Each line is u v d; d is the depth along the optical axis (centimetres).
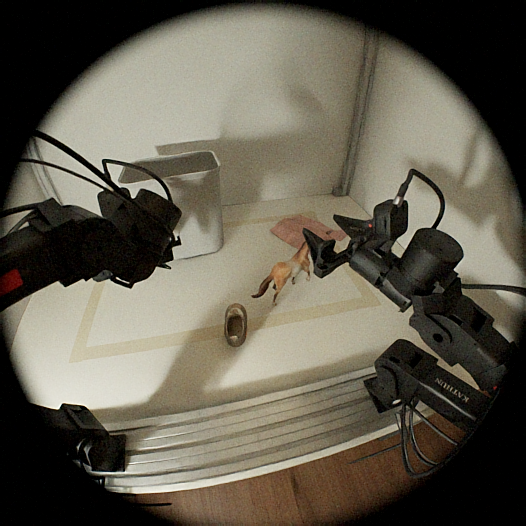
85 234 20.6
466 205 58.1
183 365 54.5
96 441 28.9
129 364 54.3
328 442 39.5
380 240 31.6
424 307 27.3
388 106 78.0
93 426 29.6
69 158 79.5
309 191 114.9
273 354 56.6
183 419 42.5
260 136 92.4
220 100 80.3
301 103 86.8
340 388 46.6
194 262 81.0
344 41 73.2
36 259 17.8
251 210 106.5
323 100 87.5
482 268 56.3
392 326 61.6
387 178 87.7
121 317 64.3
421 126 66.6
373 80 81.4
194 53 68.2
